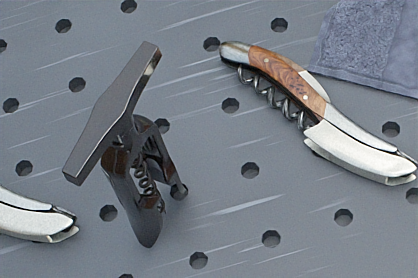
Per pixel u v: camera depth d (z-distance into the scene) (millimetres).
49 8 761
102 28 755
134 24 755
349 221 719
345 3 739
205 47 758
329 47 738
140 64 559
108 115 550
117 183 604
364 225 705
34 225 692
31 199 697
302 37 748
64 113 735
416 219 706
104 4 761
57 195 716
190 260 705
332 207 709
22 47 752
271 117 730
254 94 736
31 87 742
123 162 587
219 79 740
